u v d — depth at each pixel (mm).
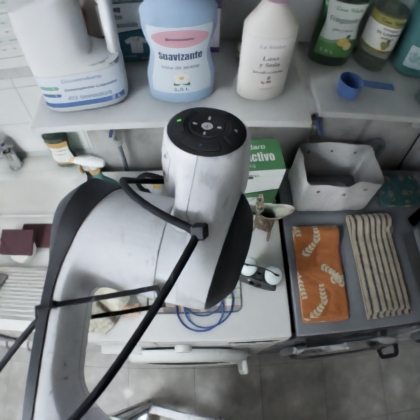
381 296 940
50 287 268
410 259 1008
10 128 1002
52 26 474
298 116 651
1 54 752
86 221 279
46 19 462
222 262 273
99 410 256
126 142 1109
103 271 283
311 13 703
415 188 1111
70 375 247
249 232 301
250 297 951
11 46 735
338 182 1139
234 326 912
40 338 248
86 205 284
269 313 930
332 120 1034
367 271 980
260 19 510
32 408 222
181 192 278
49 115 645
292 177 1094
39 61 526
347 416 1498
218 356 1068
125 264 276
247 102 664
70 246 278
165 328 906
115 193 300
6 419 1447
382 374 1592
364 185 966
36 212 1304
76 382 252
